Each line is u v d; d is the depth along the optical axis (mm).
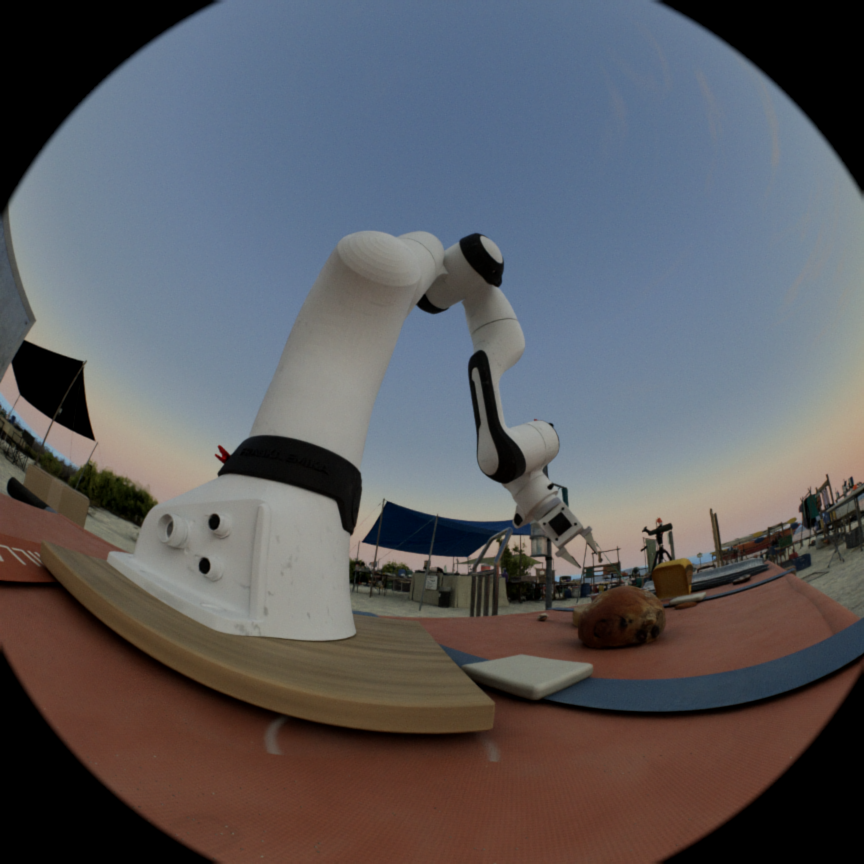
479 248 472
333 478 214
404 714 77
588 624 234
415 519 9353
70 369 3361
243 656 87
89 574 71
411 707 79
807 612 58
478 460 560
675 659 121
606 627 213
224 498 171
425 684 103
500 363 551
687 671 93
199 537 154
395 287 258
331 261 246
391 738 73
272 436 203
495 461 515
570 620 437
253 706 70
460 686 102
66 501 698
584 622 243
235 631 112
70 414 3956
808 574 1177
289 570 161
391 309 271
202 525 159
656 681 94
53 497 609
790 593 121
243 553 152
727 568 610
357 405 258
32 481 471
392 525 9525
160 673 57
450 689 98
